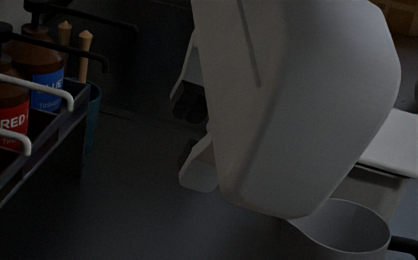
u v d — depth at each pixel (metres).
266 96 0.354
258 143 0.359
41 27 1.188
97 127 1.445
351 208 1.120
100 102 1.354
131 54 1.451
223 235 1.251
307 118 0.357
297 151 0.363
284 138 0.359
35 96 1.186
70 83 1.257
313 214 1.119
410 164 1.211
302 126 0.358
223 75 0.415
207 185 0.458
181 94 0.488
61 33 1.308
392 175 1.209
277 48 0.352
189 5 1.394
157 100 1.473
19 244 1.171
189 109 0.496
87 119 1.278
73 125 1.228
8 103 1.089
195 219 1.273
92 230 1.218
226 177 0.376
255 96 0.377
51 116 1.173
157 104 1.476
